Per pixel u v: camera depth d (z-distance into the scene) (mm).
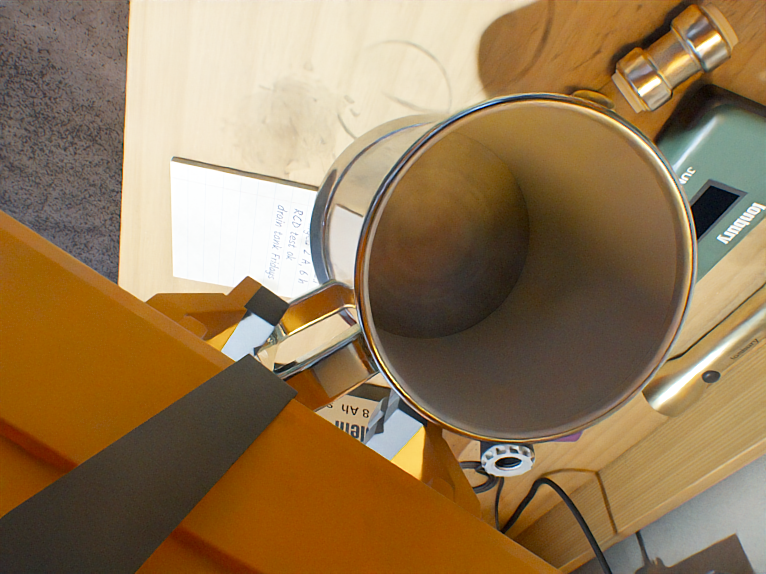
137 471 67
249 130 347
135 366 91
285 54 314
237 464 88
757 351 484
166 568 72
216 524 78
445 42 308
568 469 635
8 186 1333
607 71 318
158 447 72
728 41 275
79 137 1240
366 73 321
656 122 340
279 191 371
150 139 352
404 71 320
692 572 526
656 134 345
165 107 337
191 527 76
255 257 412
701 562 520
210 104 335
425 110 336
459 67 318
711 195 334
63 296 94
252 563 77
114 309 98
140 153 359
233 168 366
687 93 327
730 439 487
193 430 80
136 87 329
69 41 1094
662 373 481
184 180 366
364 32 305
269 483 89
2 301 86
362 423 492
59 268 98
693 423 528
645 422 567
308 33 306
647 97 293
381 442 150
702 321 462
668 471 542
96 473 62
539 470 638
